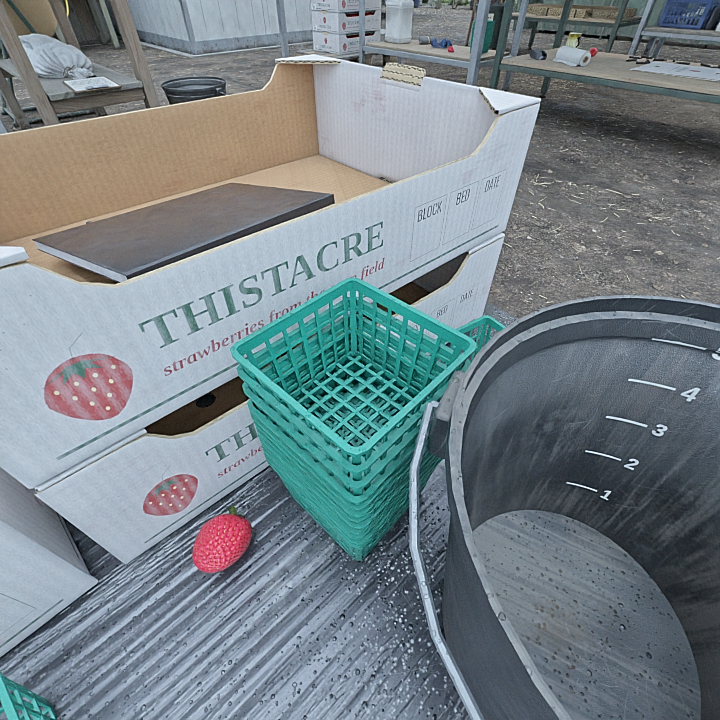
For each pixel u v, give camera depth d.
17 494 0.272
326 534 0.327
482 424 0.214
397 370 0.283
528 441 0.273
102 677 0.261
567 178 1.661
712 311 0.206
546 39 4.768
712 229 1.338
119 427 0.235
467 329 0.419
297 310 0.247
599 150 1.909
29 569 0.248
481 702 0.209
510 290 1.086
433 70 3.367
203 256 0.213
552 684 0.254
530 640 0.271
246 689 0.257
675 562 0.279
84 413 0.215
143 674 0.262
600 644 0.269
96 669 0.264
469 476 0.239
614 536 0.314
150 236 0.336
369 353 0.299
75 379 0.202
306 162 0.574
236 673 0.263
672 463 0.258
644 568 0.302
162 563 0.311
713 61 3.653
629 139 2.027
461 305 0.458
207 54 3.951
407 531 0.328
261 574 0.305
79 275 0.365
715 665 0.248
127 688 0.257
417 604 0.292
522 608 0.284
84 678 0.261
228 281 0.232
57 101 1.463
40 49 1.583
